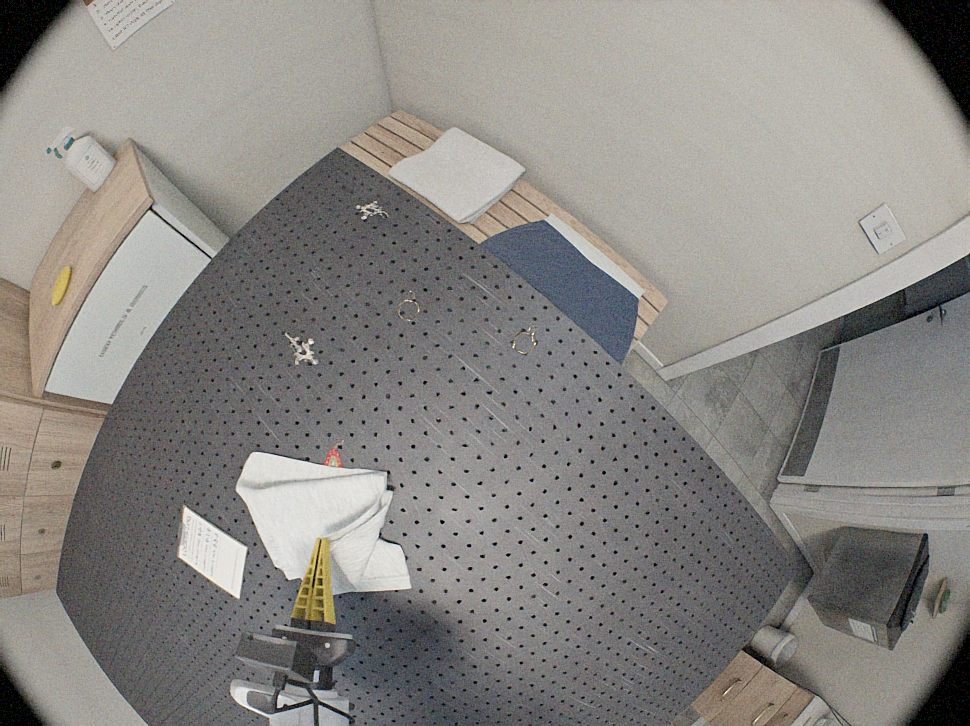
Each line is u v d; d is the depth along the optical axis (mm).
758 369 1411
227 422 453
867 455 770
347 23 681
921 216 161
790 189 423
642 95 525
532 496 446
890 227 248
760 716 571
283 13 495
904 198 182
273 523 404
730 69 324
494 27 576
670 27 330
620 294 963
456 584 421
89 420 521
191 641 369
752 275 672
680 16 293
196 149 688
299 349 462
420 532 434
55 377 366
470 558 429
